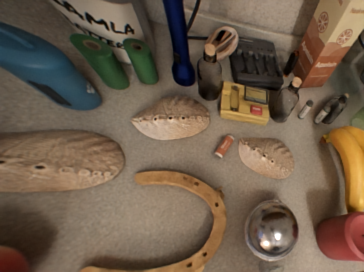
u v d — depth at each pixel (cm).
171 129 33.0
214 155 34.5
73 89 28.7
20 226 25.9
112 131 31.8
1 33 25.9
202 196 30.8
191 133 34.9
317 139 44.5
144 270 25.1
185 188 31.3
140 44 32.6
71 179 26.6
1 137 27.4
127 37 33.5
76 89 28.9
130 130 32.7
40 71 26.2
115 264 26.1
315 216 36.9
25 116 30.0
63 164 26.3
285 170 36.2
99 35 33.1
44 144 27.0
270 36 48.0
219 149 34.5
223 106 37.1
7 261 21.7
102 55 30.0
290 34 49.3
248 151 36.1
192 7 42.3
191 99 36.4
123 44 31.7
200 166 33.8
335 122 48.4
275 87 45.0
